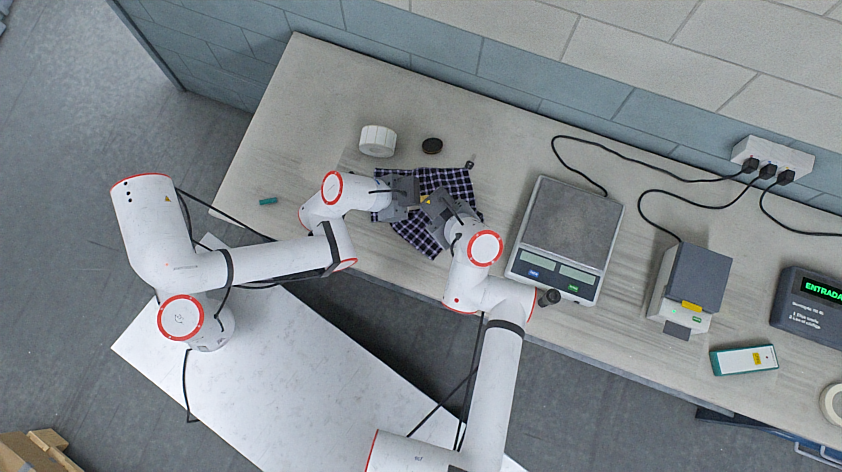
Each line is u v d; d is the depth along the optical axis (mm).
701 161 1739
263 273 1286
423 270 1693
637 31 1322
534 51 1530
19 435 2301
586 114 1725
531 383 2515
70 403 2501
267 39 2019
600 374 2523
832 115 1352
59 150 2760
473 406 1161
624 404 2495
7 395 2510
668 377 1624
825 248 1705
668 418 2482
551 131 1790
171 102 2814
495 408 1141
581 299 1613
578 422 2479
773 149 1519
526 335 2264
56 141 2770
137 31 2338
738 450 2453
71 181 2725
